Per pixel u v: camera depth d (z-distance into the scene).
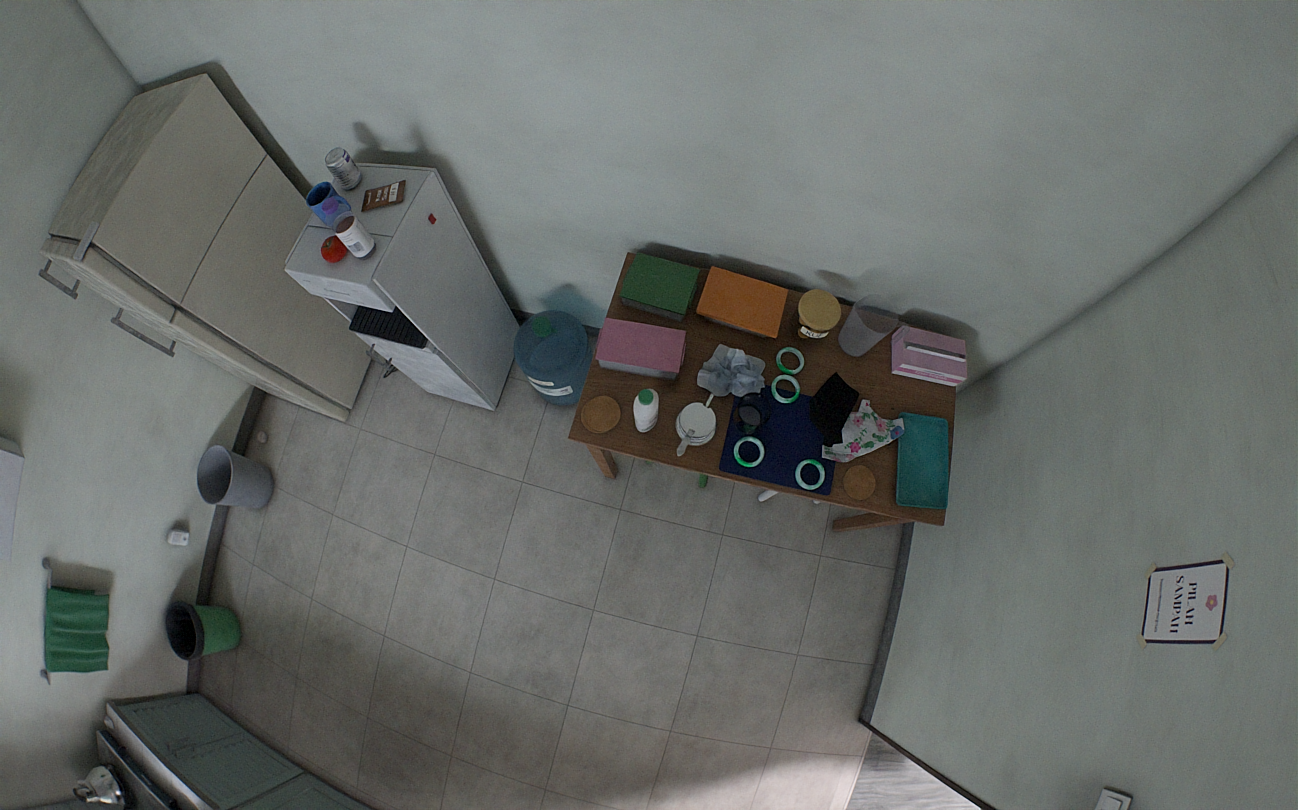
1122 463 0.780
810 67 0.706
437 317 1.351
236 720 1.500
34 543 0.703
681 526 1.867
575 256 1.518
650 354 1.207
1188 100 0.390
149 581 1.299
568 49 0.783
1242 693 0.277
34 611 0.643
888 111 0.737
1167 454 0.644
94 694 0.848
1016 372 1.304
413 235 1.117
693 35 0.706
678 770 1.566
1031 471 1.128
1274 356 0.380
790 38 0.663
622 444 1.211
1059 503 0.975
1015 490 1.183
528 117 0.979
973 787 0.848
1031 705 0.807
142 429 1.270
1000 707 0.912
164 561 1.400
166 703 1.206
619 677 1.686
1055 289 0.982
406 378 2.041
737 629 1.745
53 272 0.739
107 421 1.085
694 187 1.092
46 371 0.774
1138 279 0.789
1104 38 0.408
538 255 1.563
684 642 1.730
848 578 1.800
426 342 1.360
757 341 1.296
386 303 1.103
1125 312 0.834
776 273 1.334
